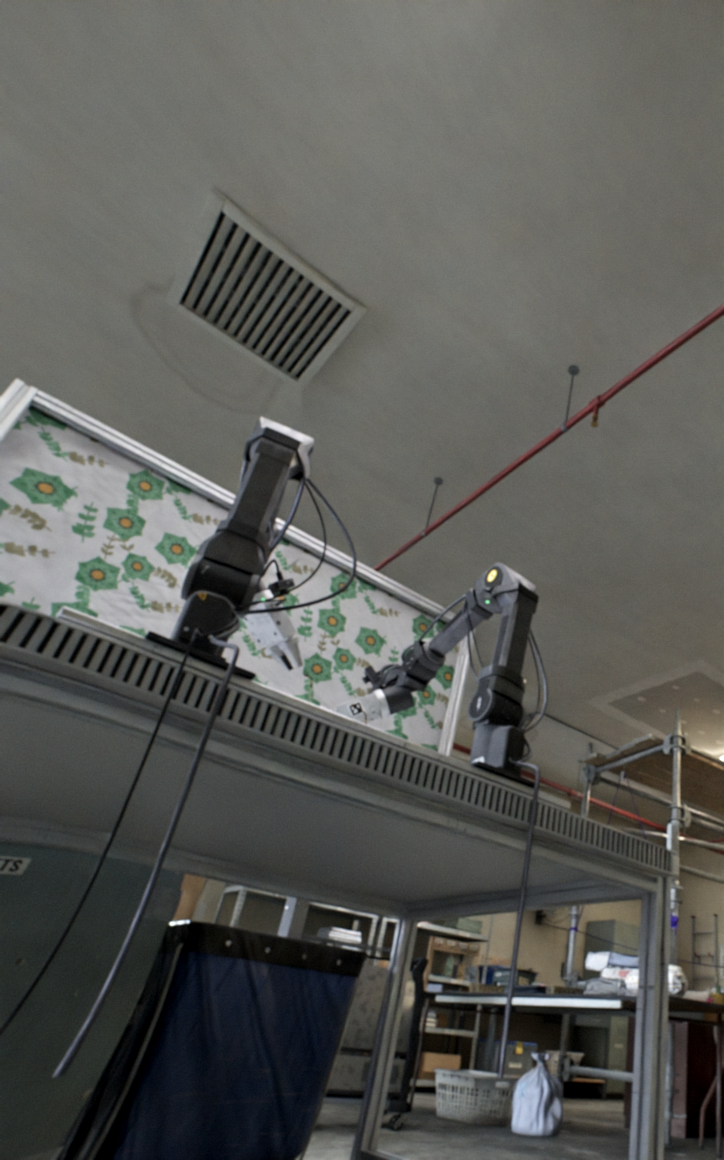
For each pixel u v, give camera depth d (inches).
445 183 103.19
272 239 111.88
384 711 55.79
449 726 83.94
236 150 102.92
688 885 382.11
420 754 39.63
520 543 176.98
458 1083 171.50
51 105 104.92
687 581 185.51
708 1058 187.82
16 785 44.69
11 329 134.64
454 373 133.54
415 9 88.67
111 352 135.14
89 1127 63.18
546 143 97.58
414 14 88.97
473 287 117.73
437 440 148.88
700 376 129.90
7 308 131.16
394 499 166.36
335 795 36.09
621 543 173.80
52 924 55.80
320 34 91.90
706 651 216.55
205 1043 63.34
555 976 313.47
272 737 32.04
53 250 120.39
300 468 41.44
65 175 110.93
